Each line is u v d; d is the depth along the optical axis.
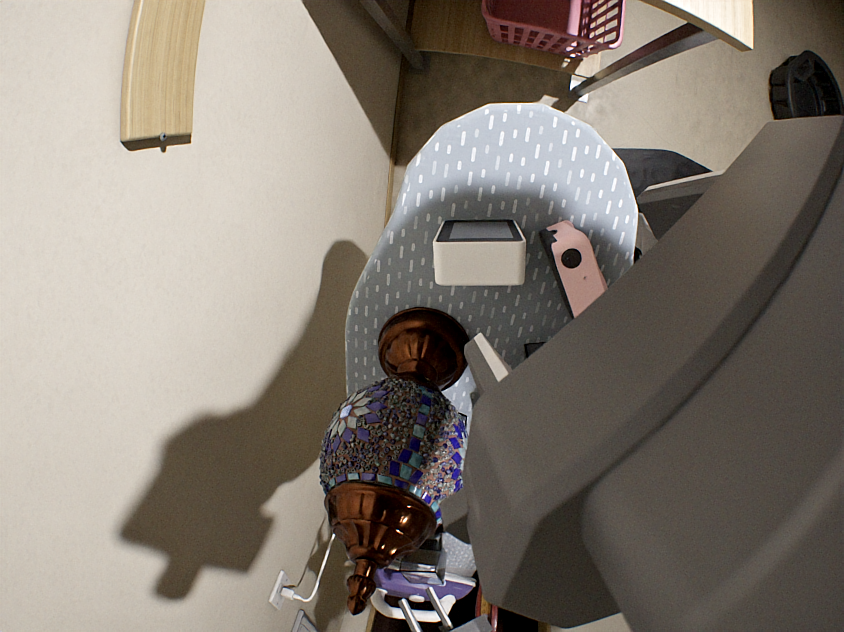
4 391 0.096
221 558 0.370
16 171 0.086
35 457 0.117
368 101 0.713
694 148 0.905
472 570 0.711
